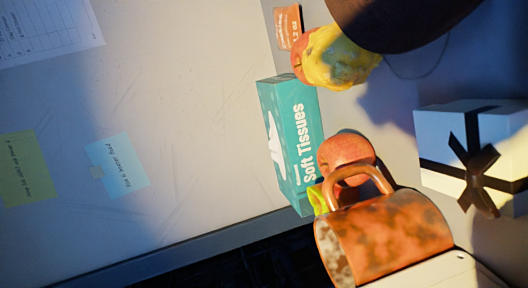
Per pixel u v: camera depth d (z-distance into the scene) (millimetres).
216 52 627
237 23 625
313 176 463
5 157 582
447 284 213
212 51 625
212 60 629
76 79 582
